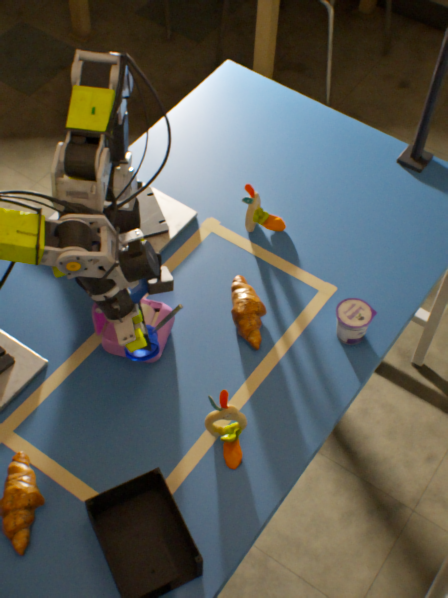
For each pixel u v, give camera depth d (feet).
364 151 6.086
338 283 5.350
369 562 6.621
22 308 5.165
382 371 7.674
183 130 6.170
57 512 4.392
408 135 9.587
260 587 6.481
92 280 4.158
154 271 4.157
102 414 4.738
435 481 7.045
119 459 4.576
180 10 10.879
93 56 4.518
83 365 4.930
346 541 6.714
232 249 5.497
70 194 4.411
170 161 5.973
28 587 4.165
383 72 10.244
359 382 4.911
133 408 4.766
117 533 4.183
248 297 5.067
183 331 5.093
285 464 4.584
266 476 4.539
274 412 4.775
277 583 6.502
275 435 4.688
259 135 6.160
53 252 3.931
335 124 6.252
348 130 6.216
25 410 4.742
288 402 4.816
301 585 6.499
